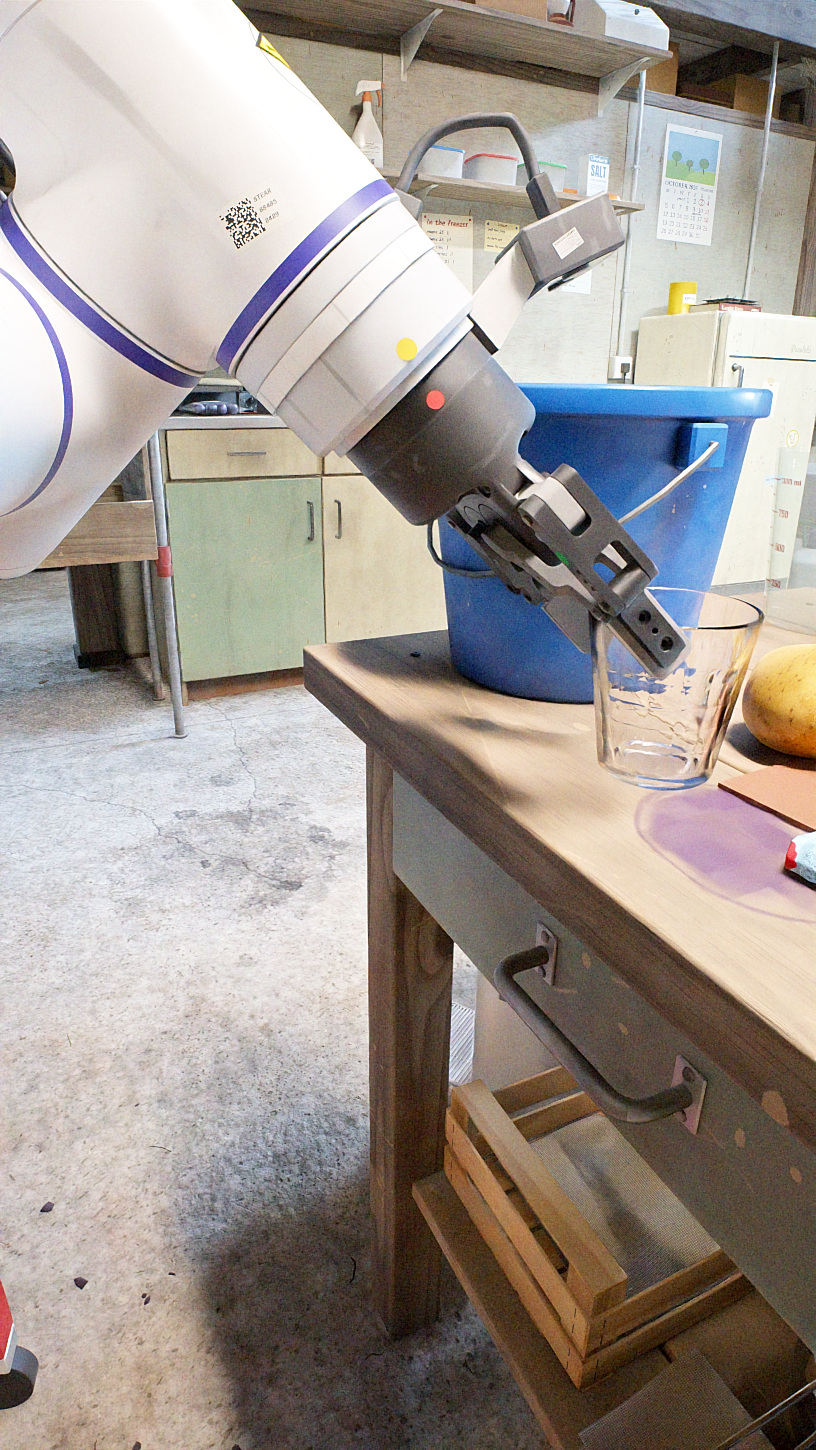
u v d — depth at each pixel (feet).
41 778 7.057
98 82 0.921
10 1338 2.577
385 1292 2.837
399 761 1.676
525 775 1.433
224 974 4.727
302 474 8.339
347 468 8.514
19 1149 3.595
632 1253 2.255
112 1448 2.543
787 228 12.148
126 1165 3.535
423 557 9.226
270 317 1.089
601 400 1.444
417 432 1.111
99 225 0.987
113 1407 2.655
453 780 1.470
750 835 1.239
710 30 10.718
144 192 0.969
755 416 1.559
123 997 4.531
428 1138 2.567
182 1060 4.109
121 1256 3.150
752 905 1.074
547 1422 1.979
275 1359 2.812
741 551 11.440
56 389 0.992
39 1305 2.962
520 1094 2.632
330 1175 3.510
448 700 1.774
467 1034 4.291
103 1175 3.485
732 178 11.471
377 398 1.070
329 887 5.571
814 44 11.112
